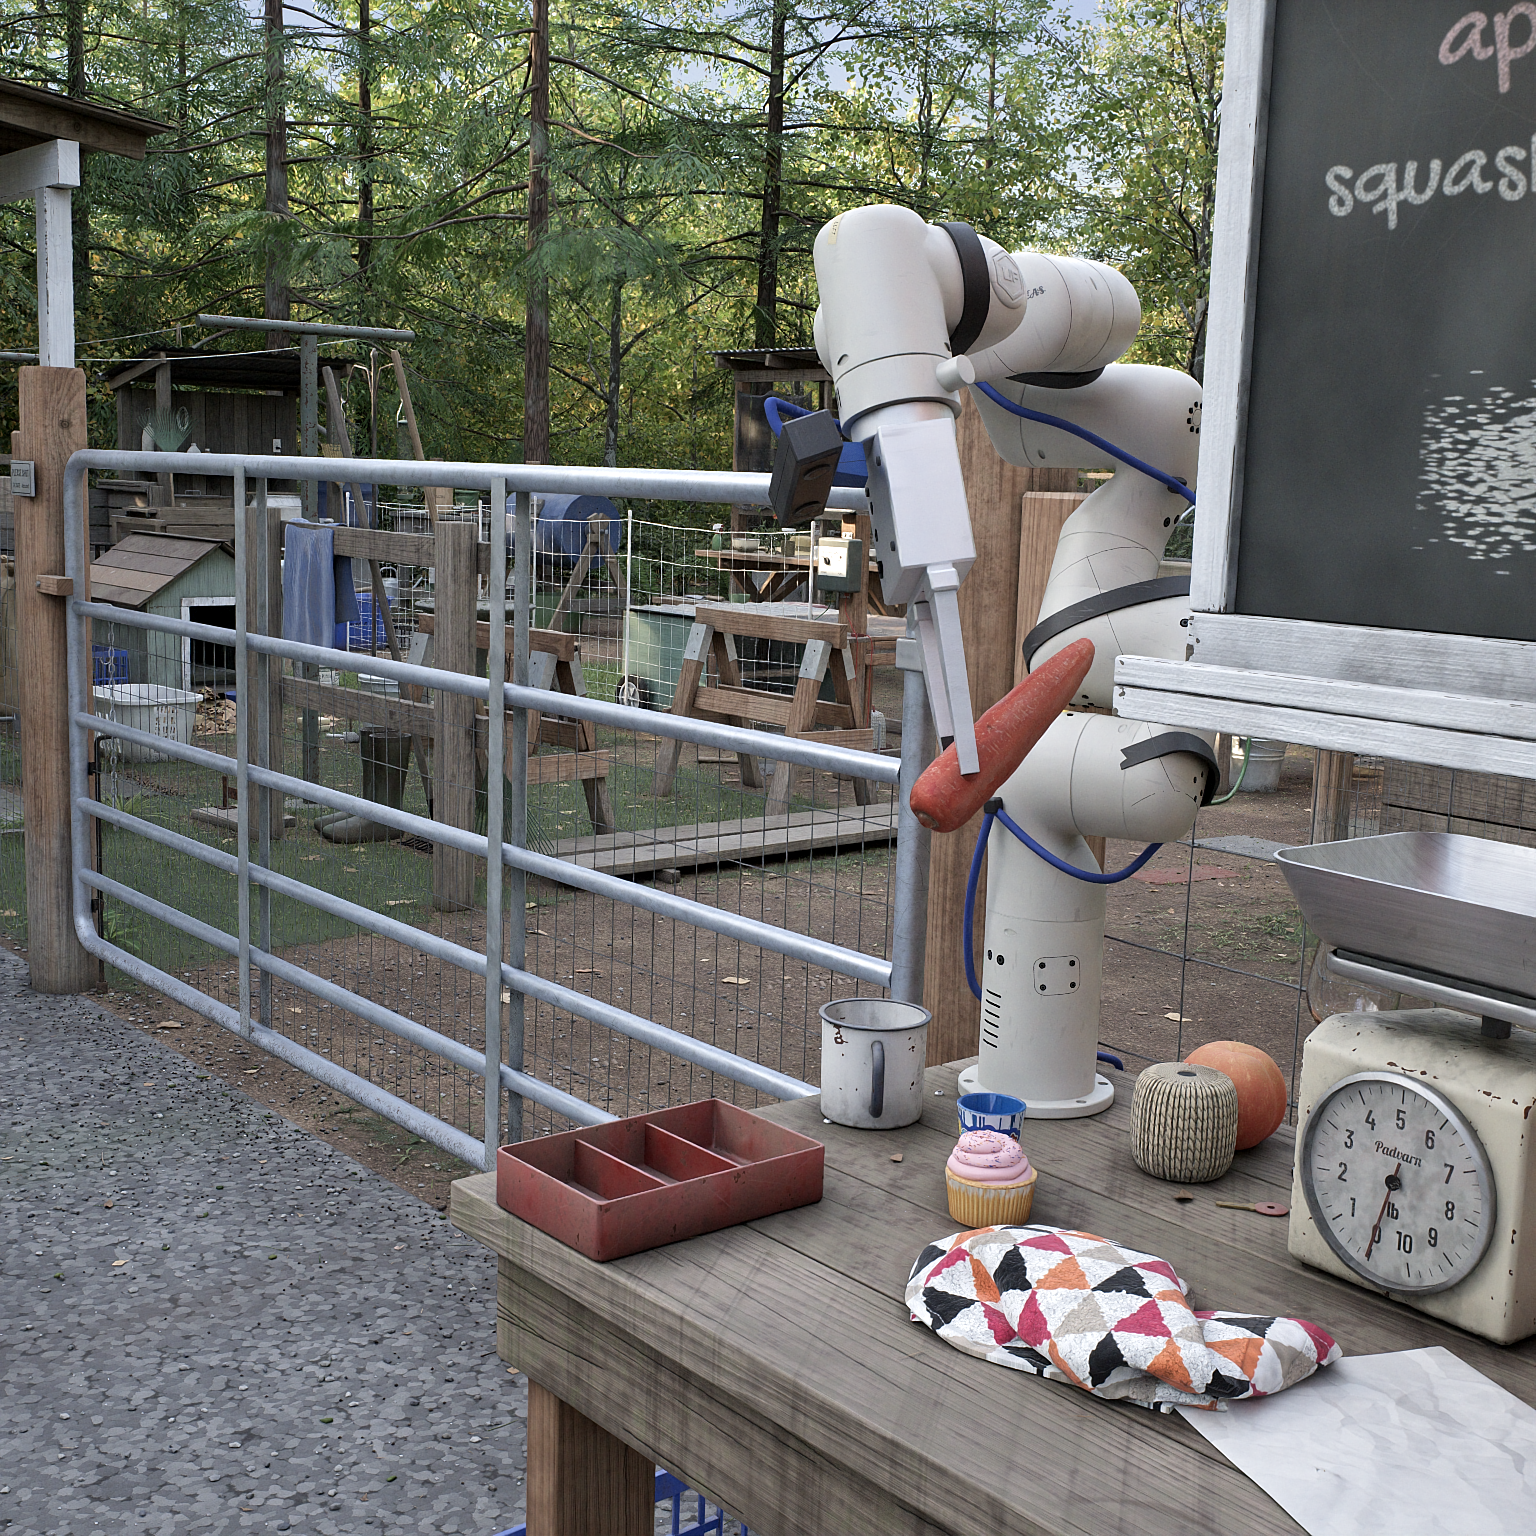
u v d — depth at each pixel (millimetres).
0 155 6740
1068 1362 1069
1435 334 773
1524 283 742
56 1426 2611
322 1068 3677
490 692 3099
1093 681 1536
